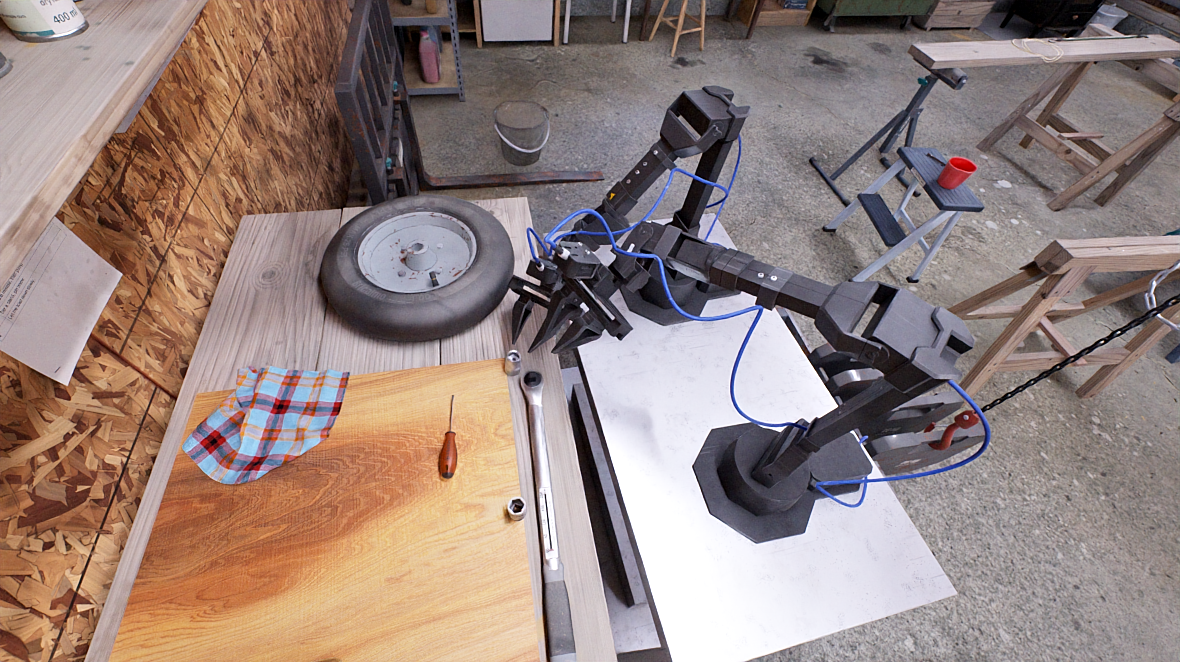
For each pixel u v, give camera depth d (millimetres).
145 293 776
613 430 861
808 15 4156
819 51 3915
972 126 3294
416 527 690
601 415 878
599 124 3036
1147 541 1614
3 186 356
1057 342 1770
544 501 703
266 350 860
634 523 764
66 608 586
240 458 729
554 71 3440
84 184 681
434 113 3005
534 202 2526
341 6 2239
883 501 809
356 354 865
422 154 2731
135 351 741
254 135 1218
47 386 593
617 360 954
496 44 3656
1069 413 1909
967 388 1808
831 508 797
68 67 465
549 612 619
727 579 722
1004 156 3077
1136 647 1420
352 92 1252
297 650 595
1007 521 1629
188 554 652
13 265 332
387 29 2081
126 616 606
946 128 3256
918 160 2066
